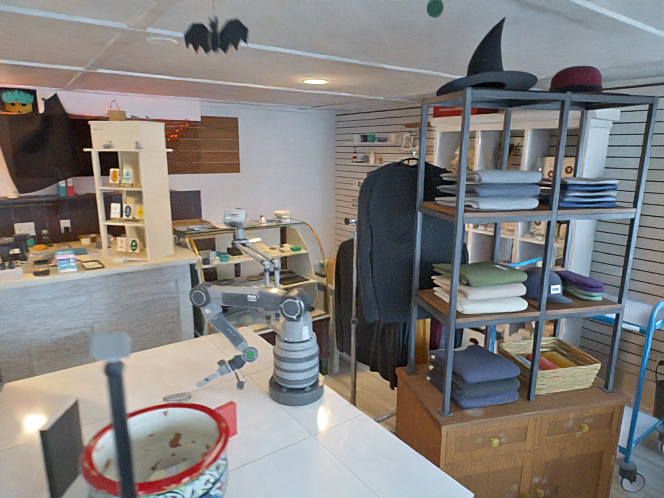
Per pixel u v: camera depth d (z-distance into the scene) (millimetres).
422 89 3566
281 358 1544
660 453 2676
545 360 2048
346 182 5648
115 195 4116
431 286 2080
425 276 2059
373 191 1910
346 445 1352
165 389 1658
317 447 1342
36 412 1508
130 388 1663
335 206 5907
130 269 2653
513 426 1785
